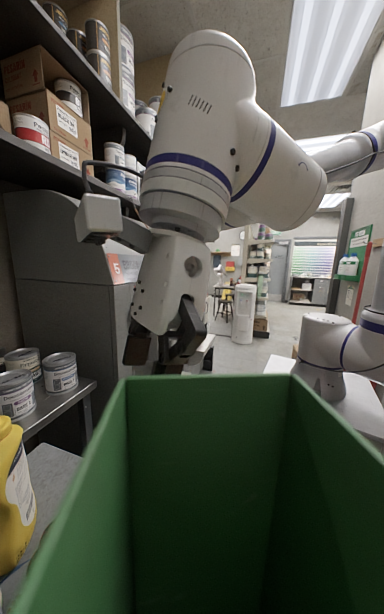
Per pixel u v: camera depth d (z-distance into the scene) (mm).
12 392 598
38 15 683
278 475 124
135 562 128
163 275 194
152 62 1647
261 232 3257
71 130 909
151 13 1349
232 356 2817
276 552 125
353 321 1389
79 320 886
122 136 1246
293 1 1263
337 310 1827
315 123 2346
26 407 634
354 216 1656
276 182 241
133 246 197
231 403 111
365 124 1609
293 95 1966
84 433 837
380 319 558
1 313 977
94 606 65
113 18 998
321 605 87
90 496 61
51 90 965
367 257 1299
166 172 185
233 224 348
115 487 87
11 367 750
